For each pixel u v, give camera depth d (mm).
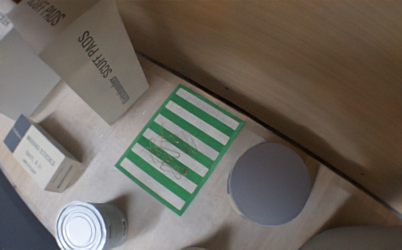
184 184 380
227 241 350
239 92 562
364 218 350
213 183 385
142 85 427
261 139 410
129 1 483
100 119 430
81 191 381
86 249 259
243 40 393
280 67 394
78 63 263
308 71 356
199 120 420
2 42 287
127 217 365
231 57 460
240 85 532
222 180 386
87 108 439
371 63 256
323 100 390
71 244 260
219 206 371
